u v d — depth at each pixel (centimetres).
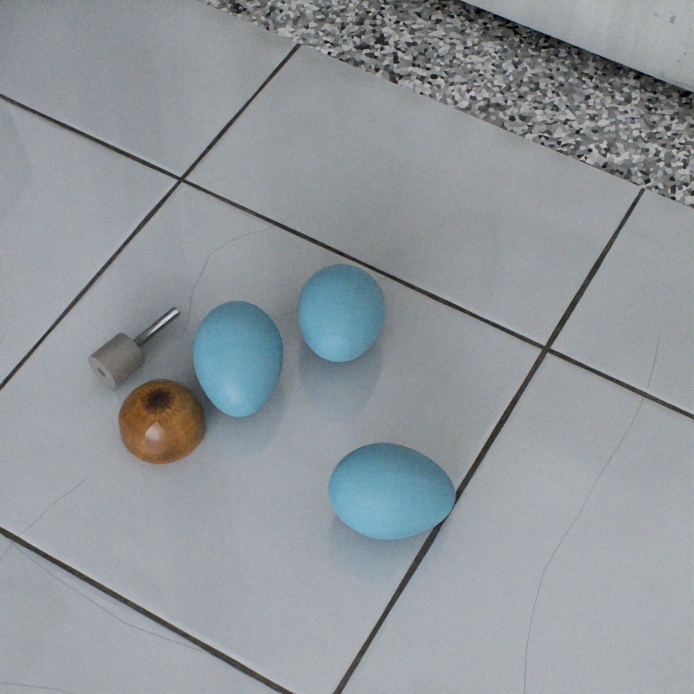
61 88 107.4
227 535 85.7
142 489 87.4
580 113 106.5
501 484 88.2
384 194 101.9
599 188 102.7
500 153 104.5
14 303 95.5
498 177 103.1
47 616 82.4
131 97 107.0
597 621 82.9
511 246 99.3
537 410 91.4
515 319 95.6
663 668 81.3
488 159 104.1
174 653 81.2
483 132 105.7
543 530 86.3
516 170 103.5
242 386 86.9
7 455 88.6
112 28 111.4
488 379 92.7
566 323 95.5
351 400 91.5
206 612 82.7
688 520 87.0
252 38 111.1
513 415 91.1
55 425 90.0
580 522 86.7
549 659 81.5
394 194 101.9
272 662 81.0
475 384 92.5
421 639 82.0
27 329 94.3
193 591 83.5
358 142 104.8
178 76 108.4
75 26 111.4
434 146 104.8
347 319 88.3
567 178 103.2
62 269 97.3
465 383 92.5
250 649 81.5
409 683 80.5
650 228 100.6
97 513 86.4
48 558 84.5
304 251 98.7
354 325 88.4
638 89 108.1
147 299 95.9
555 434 90.4
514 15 110.4
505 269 98.1
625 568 85.0
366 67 109.4
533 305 96.4
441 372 93.0
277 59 109.7
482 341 94.5
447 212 101.0
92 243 98.7
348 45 110.5
